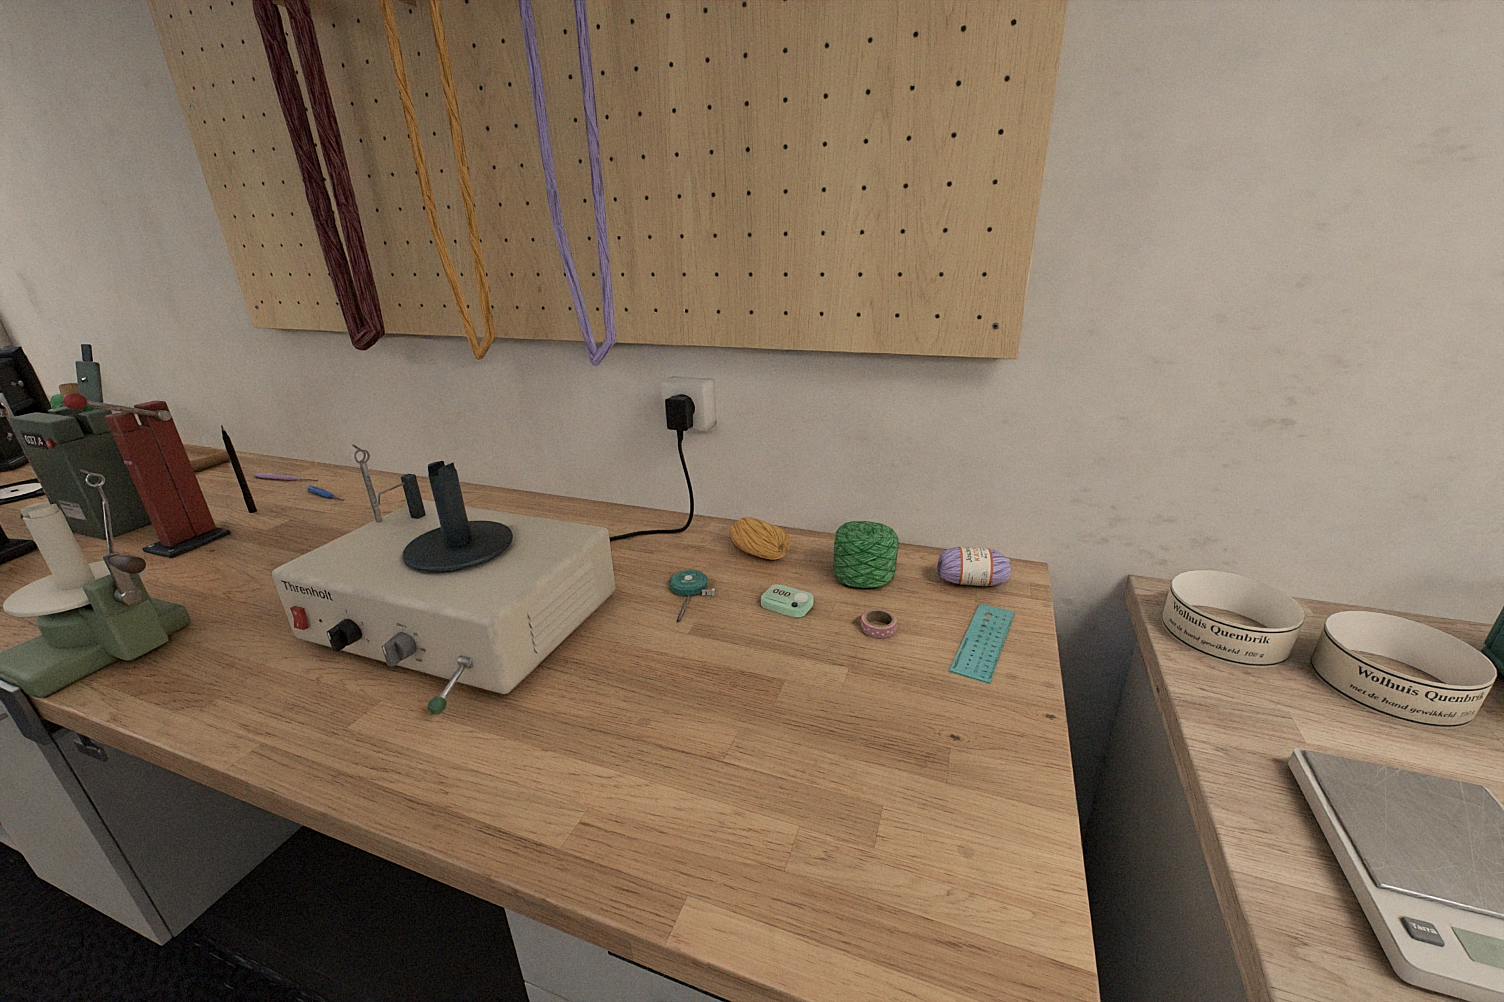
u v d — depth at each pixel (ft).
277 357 4.276
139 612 2.384
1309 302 2.260
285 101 3.065
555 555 2.425
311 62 2.960
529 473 3.877
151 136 3.911
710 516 3.515
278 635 2.580
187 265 4.242
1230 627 2.219
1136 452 2.644
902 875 1.567
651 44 2.609
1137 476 2.678
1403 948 1.322
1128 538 2.787
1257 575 2.661
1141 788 2.508
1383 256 2.145
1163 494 2.669
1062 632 3.061
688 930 1.459
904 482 3.052
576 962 2.119
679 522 3.455
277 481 4.199
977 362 2.728
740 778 1.853
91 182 4.262
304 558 2.458
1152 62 2.163
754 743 1.976
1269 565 2.630
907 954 1.399
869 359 2.886
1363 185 2.096
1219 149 2.188
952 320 2.608
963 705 2.105
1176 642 2.380
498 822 1.738
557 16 2.698
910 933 1.439
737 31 2.481
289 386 4.346
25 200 4.581
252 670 2.377
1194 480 2.608
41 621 2.349
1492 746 1.887
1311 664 2.232
